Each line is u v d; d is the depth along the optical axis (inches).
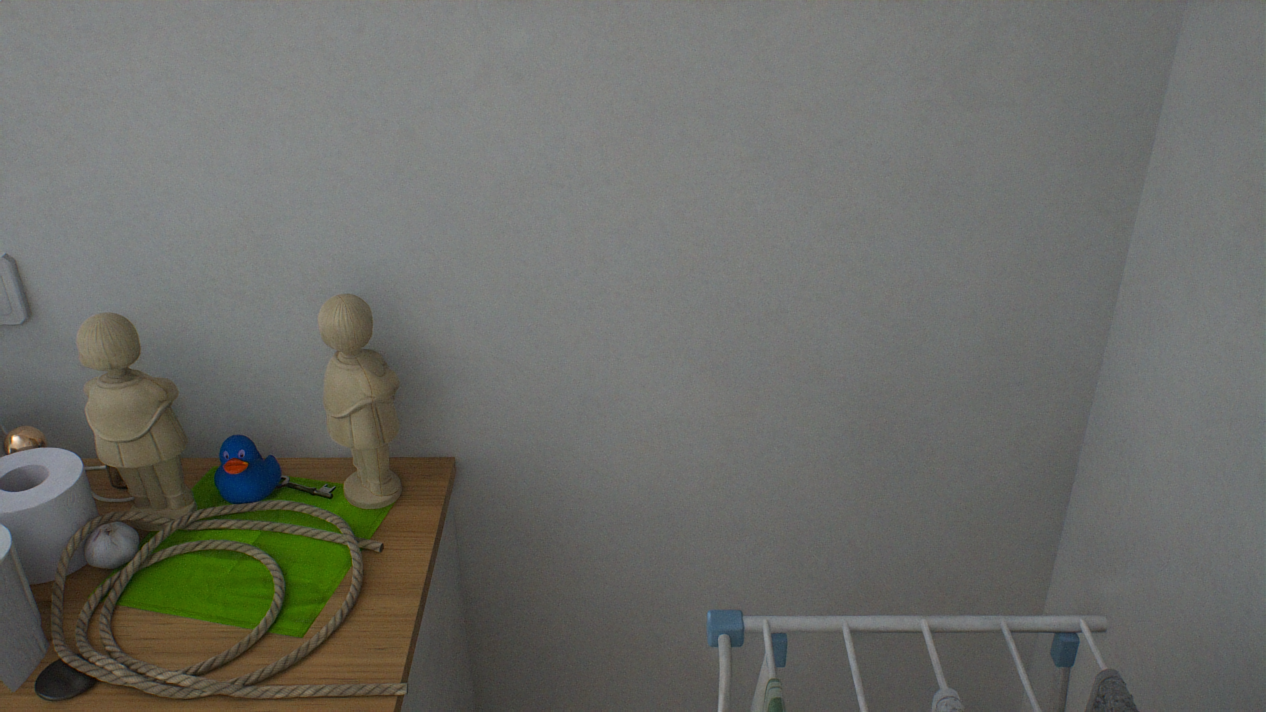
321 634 41.67
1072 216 46.01
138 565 44.77
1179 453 42.42
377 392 45.47
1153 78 43.13
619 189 45.53
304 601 43.71
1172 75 42.85
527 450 52.01
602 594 56.41
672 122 44.11
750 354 49.37
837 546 54.77
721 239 46.61
